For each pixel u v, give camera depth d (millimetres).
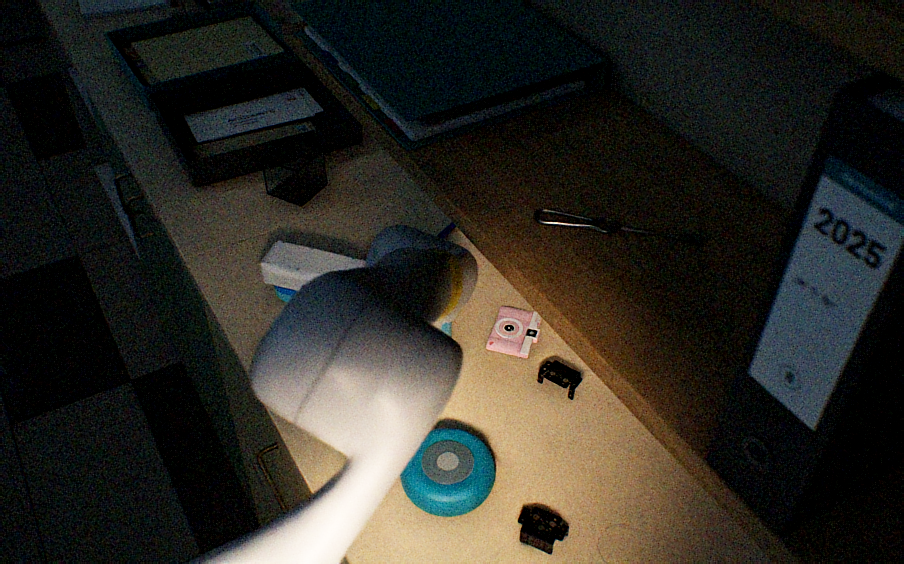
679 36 932
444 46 1046
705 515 1073
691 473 665
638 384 704
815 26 431
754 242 840
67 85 2759
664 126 993
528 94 1019
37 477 2163
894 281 447
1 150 3209
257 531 510
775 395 555
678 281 797
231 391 1569
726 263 817
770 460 581
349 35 1063
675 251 829
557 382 1196
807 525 611
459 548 1035
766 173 890
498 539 1044
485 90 971
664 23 945
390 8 1120
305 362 465
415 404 470
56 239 2839
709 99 924
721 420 615
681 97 961
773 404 561
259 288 1366
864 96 452
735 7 852
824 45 779
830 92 790
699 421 677
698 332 749
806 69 804
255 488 1778
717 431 624
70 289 2665
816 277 491
